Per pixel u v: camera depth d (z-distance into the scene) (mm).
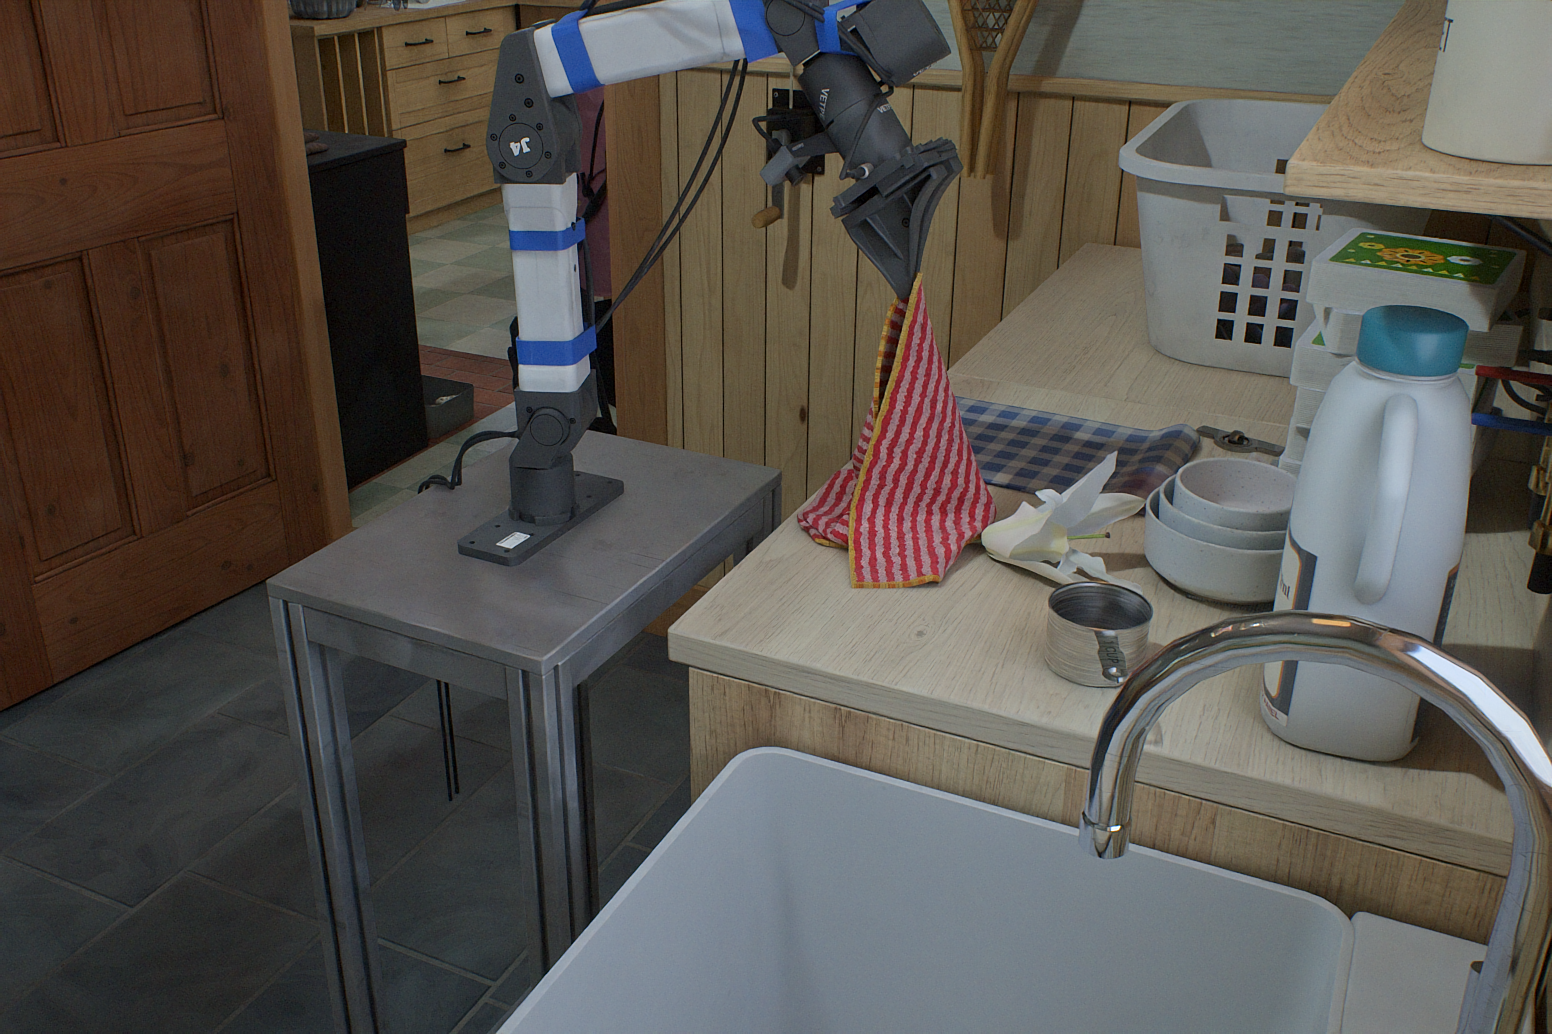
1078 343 1868
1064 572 1186
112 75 2698
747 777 1171
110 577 2925
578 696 1810
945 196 2436
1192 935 1060
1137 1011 1101
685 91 2574
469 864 2389
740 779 1164
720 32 1195
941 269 2489
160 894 2320
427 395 4284
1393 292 1308
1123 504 1277
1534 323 1846
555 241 1294
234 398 3100
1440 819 963
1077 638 1099
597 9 1261
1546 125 880
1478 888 967
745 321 2697
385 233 3695
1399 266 1326
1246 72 2169
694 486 1519
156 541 3002
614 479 1510
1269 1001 1049
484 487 1515
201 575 3122
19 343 2653
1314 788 994
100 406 2833
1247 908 1033
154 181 2809
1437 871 975
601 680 2915
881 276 2543
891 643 1171
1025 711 1080
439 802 2542
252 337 3099
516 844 2437
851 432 2690
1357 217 1617
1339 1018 908
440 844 2437
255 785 2586
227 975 2155
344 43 5597
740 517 1495
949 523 1323
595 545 1392
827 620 1205
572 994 961
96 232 2728
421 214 6198
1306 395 1372
